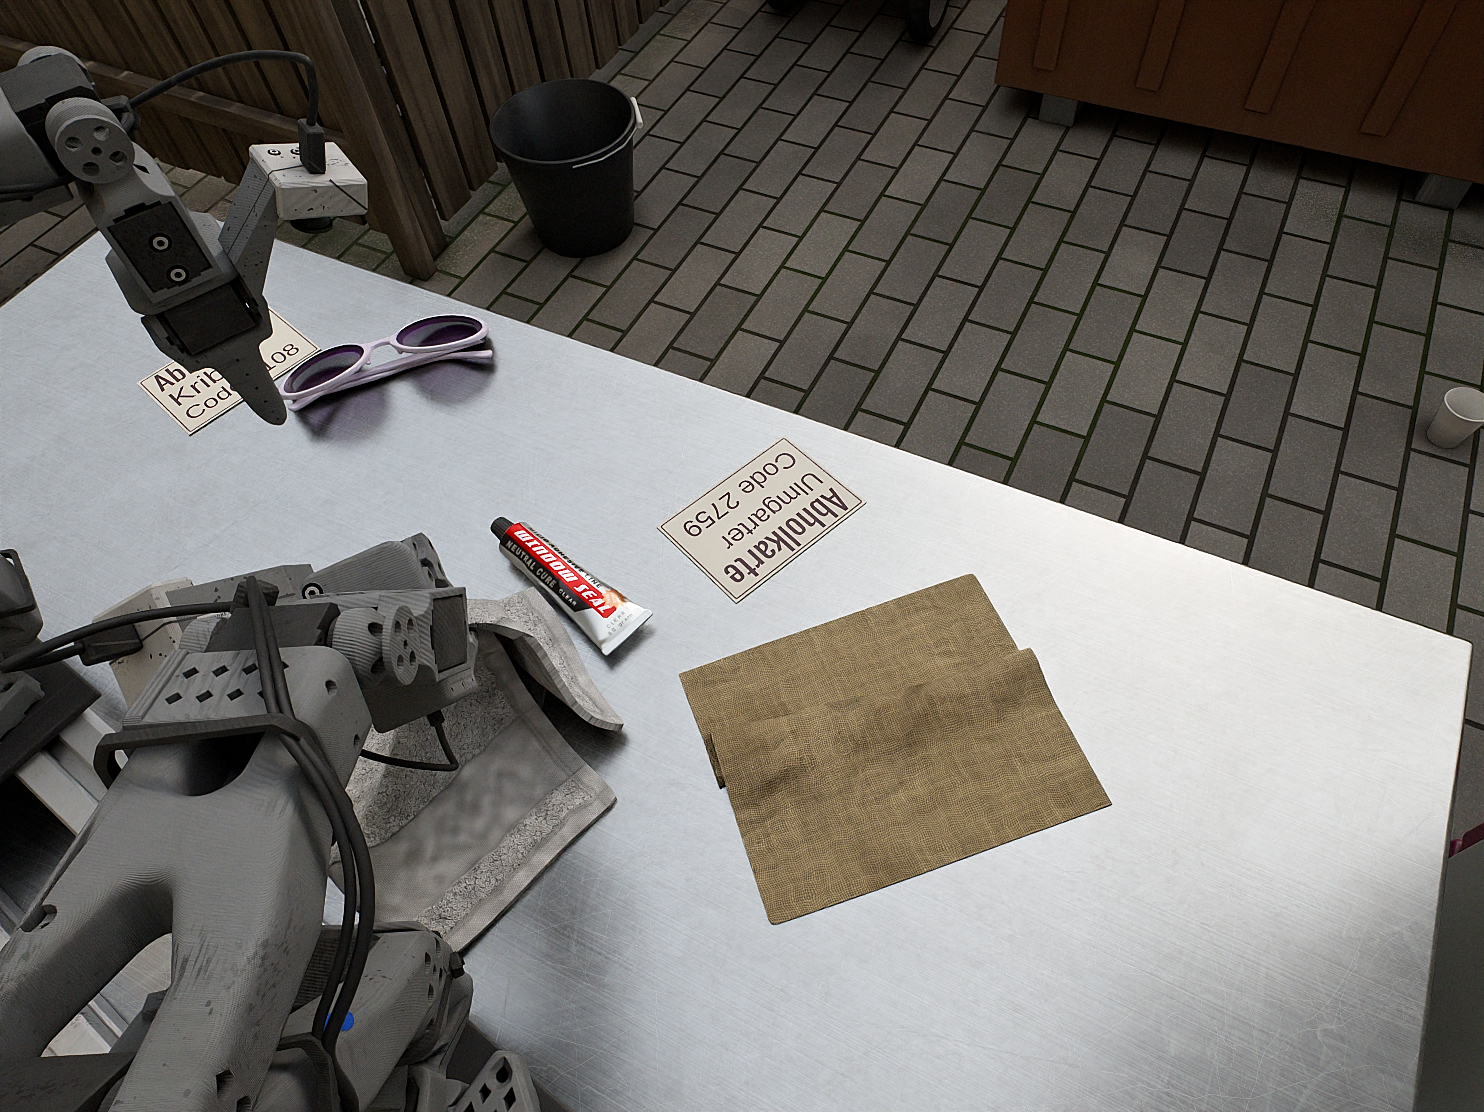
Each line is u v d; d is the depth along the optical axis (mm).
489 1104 371
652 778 505
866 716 505
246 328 433
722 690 529
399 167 1932
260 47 1795
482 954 461
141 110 2136
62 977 212
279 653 257
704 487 609
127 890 222
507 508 608
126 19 1913
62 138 340
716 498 602
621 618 544
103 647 321
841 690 525
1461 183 1982
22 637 485
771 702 524
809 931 459
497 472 625
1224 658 525
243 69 1866
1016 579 560
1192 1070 419
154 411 672
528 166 1872
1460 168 1935
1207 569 557
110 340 714
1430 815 473
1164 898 458
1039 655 532
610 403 653
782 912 463
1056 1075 420
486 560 587
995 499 592
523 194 1982
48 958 208
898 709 505
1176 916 454
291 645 277
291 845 230
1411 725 499
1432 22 1766
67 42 2066
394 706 360
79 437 662
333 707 263
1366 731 498
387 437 647
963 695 510
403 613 293
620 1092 426
